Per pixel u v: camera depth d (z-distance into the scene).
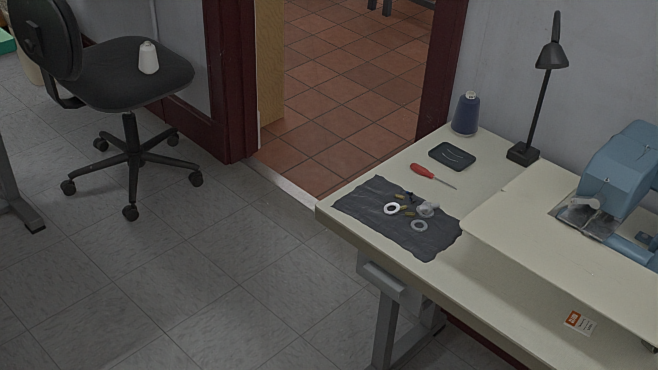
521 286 1.323
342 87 3.387
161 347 2.096
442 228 1.444
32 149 2.866
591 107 1.545
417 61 3.641
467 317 1.278
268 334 2.154
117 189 2.685
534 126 1.605
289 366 2.062
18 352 2.058
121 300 2.237
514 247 1.227
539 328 1.241
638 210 1.523
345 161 2.899
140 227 2.518
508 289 1.315
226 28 2.464
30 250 2.399
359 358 2.097
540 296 1.304
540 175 1.402
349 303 2.271
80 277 2.309
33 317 2.165
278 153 2.923
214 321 2.186
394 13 4.107
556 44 1.262
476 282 1.326
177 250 2.432
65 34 2.021
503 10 1.599
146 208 2.603
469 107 1.667
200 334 2.142
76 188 2.678
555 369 1.173
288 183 2.759
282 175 2.803
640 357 1.200
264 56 2.868
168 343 2.109
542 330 1.238
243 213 2.606
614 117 1.515
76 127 3.009
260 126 3.066
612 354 1.202
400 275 1.371
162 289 2.283
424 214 1.473
